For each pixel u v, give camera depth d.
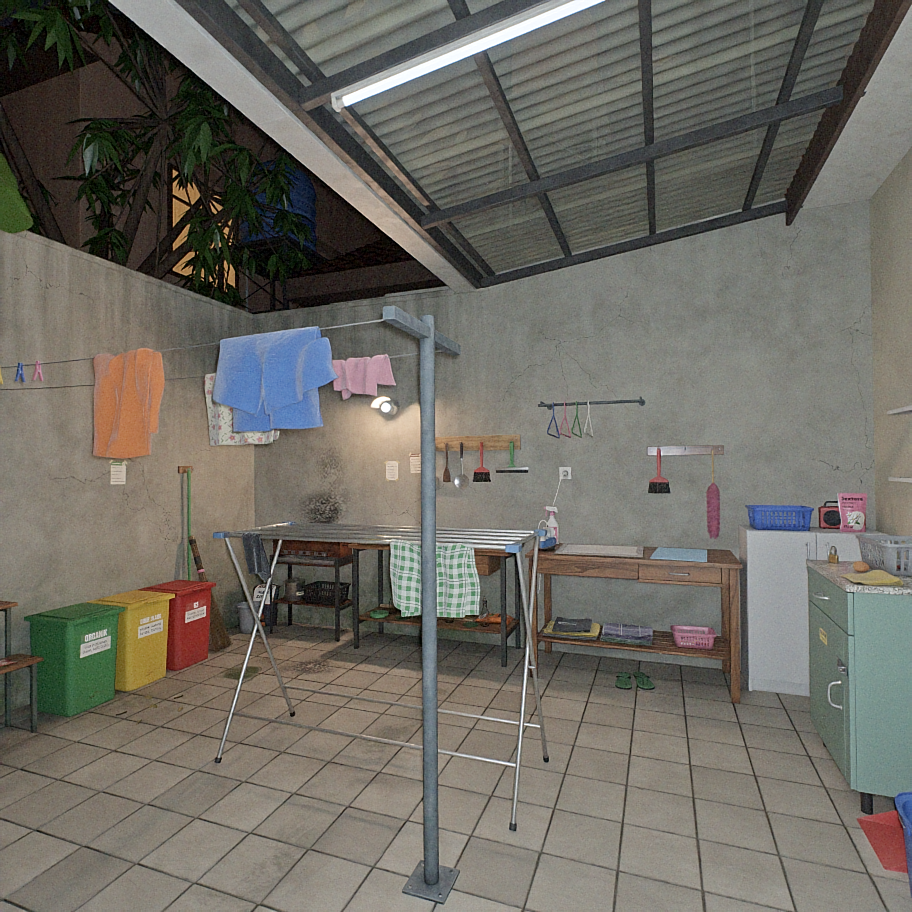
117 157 3.645
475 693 3.151
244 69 1.809
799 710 2.898
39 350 3.136
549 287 3.899
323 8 1.733
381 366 2.039
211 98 4.234
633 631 3.404
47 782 2.292
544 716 2.860
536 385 3.925
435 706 1.713
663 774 2.312
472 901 1.646
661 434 3.632
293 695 3.145
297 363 1.630
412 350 4.266
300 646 4.004
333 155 2.302
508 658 3.718
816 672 2.477
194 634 3.649
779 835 1.926
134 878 1.751
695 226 3.515
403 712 2.915
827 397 3.308
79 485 3.342
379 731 2.708
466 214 2.924
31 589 3.081
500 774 2.323
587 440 3.798
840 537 2.987
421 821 2.019
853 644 2.039
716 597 3.509
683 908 1.614
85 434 3.381
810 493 3.335
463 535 2.295
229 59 1.746
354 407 4.441
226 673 3.491
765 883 1.707
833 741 2.242
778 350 3.400
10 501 2.987
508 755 2.473
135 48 4.498
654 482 3.592
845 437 3.275
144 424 1.870
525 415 3.951
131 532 3.667
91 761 2.453
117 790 2.230
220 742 2.614
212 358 4.351
